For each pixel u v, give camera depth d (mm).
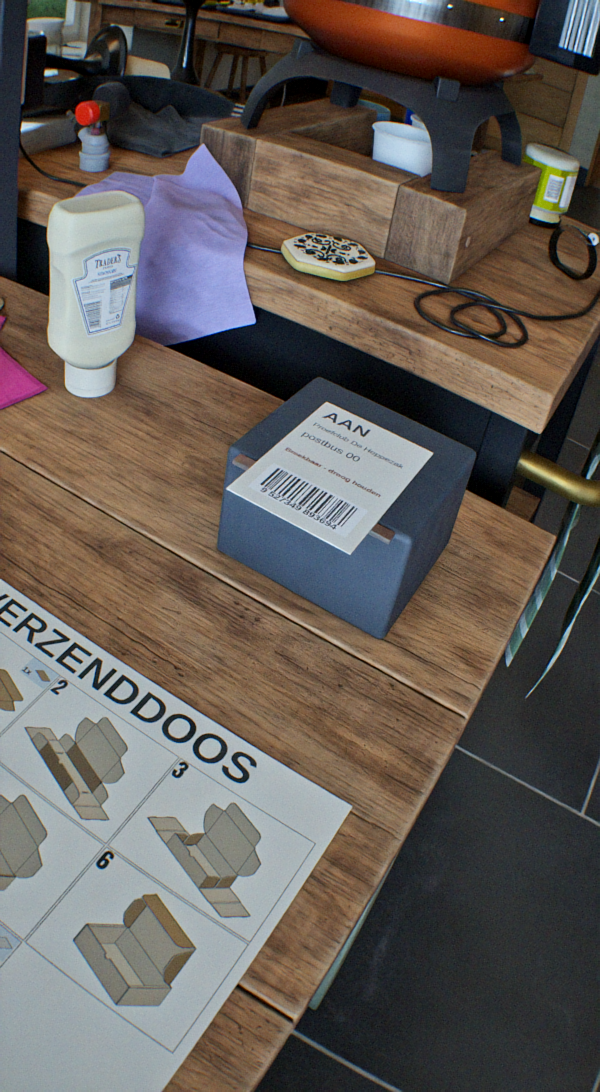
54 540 501
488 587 538
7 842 351
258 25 2840
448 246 723
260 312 742
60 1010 300
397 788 414
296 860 374
